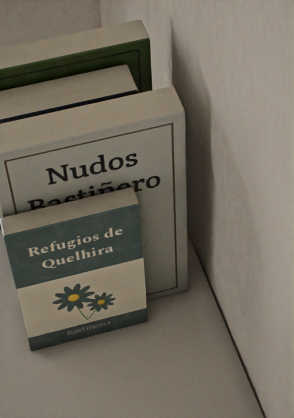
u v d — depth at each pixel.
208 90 0.755
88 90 0.802
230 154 0.734
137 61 0.829
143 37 0.816
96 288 0.837
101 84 0.807
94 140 0.739
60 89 0.805
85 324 0.871
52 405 0.841
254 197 0.695
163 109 0.746
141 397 0.842
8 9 1.174
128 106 0.751
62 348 0.881
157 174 0.787
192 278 0.929
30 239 0.766
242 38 0.632
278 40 0.562
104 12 1.181
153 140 0.757
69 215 0.767
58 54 0.805
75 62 0.811
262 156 0.650
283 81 0.570
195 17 0.742
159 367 0.862
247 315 0.804
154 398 0.841
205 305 0.906
